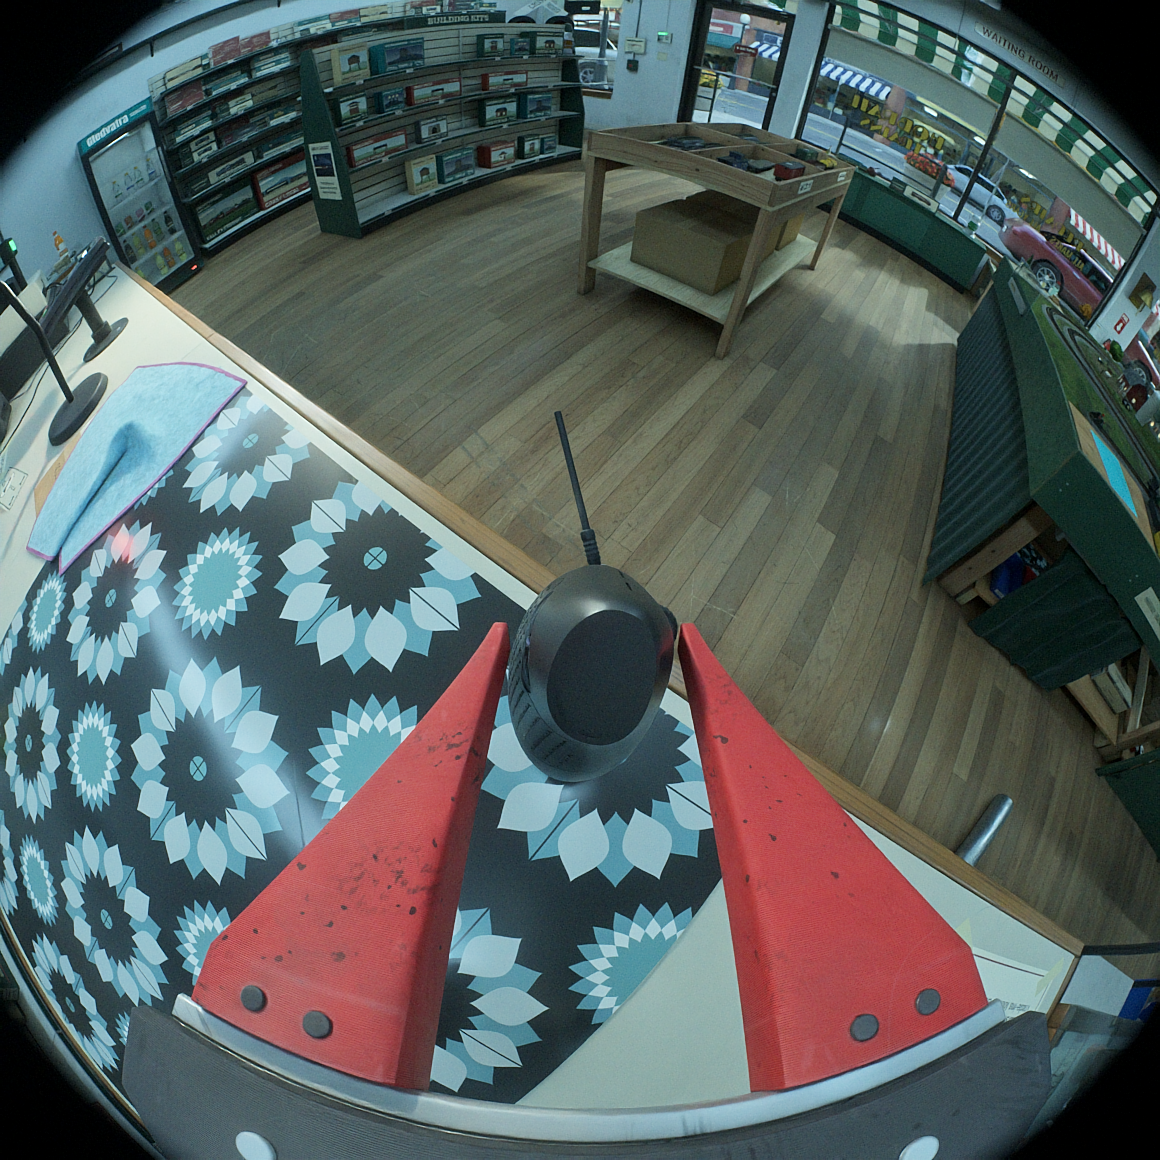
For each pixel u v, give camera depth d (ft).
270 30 3.353
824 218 9.718
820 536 4.664
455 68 5.690
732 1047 0.544
